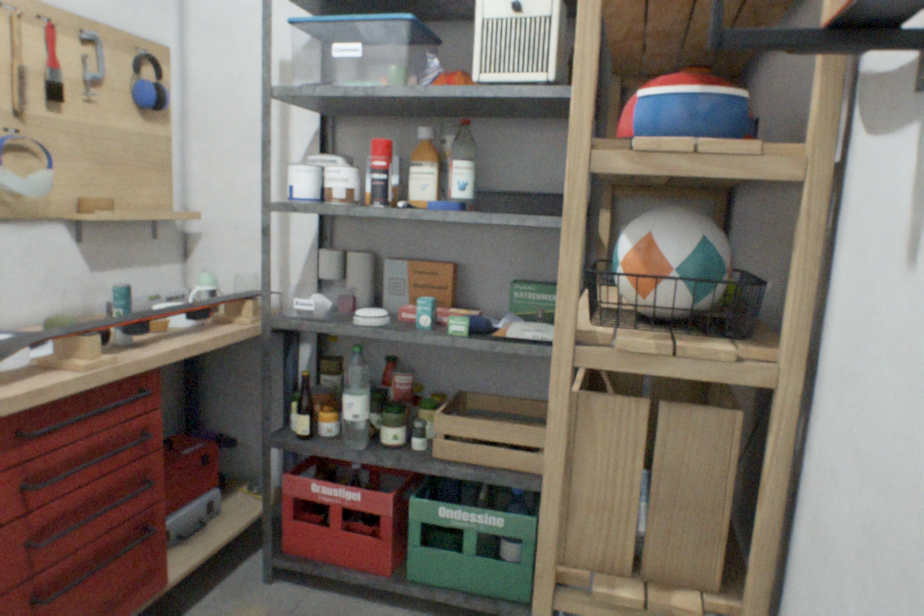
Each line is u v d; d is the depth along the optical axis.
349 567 2.068
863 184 0.811
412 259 2.185
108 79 2.041
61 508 1.418
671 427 1.053
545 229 2.124
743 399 1.469
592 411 1.084
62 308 1.975
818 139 0.884
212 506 2.164
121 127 2.113
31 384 1.316
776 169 0.909
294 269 2.390
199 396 2.590
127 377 1.579
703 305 1.093
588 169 0.979
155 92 2.138
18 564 1.321
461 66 2.116
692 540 1.072
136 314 1.670
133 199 2.195
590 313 1.120
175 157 2.402
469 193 1.955
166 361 1.670
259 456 2.556
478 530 1.929
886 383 0.684
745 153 0.914
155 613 1.944
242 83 2.334
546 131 2.076
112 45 2.042
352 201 1.907
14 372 1.393
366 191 2.096
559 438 1.047
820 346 0.929
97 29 1.979
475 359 2.256
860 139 0.836
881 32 0.643
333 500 2.047
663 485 1.071
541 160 2.094
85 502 1.483
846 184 0.878
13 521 1.305
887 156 0.738
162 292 2.305
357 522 2.222
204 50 2.354
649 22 1.396
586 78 0.953
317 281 2.316
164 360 1.662
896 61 0.734
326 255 2.199
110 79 2.048
